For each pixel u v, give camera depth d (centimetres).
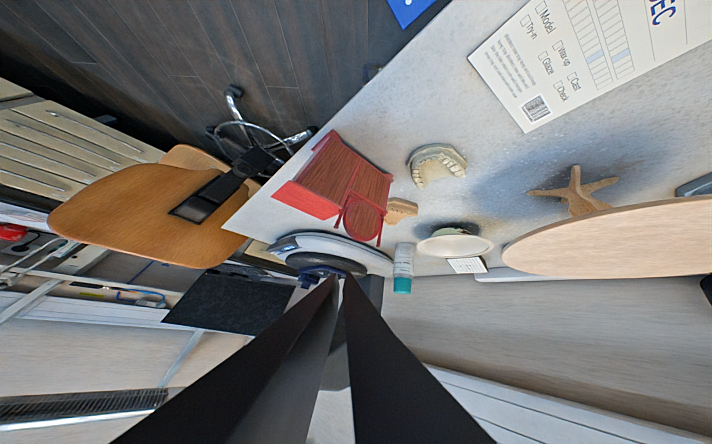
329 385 38.0
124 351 98.8
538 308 46.2
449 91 16.6
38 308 85.2
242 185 68.2
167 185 52.1
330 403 64.7
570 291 44.5
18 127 68.9
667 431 26.2
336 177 18.1
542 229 15.6
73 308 90.9
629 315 37.1
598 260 18.9
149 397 76.3
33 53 84.7
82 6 68.0
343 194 17.8
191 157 71.2
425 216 35.0
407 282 39.7
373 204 20.3
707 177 20.2
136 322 101.6
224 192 58.6
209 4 63.3
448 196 29.1
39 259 93.2
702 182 20.5
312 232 45.6
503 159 22.0
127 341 100.6
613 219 13.1
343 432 56.5
